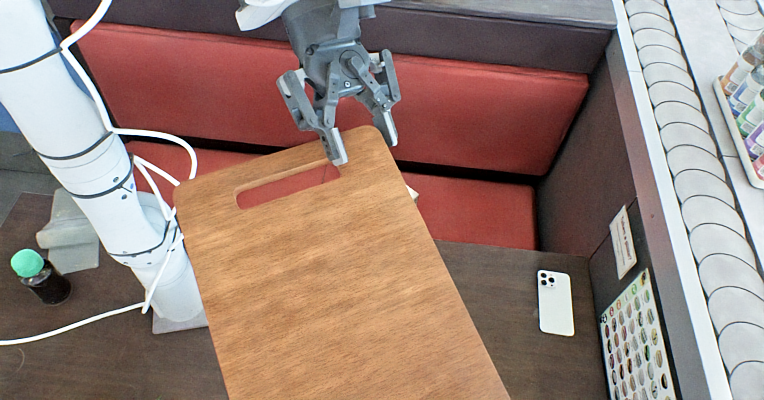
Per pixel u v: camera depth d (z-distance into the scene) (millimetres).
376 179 562
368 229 536
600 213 1219
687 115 1065
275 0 497
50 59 541
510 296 1156
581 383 1054
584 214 1317
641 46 1186
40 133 597
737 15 1273
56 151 623
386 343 488
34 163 2122
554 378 1057
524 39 1260
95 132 639
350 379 472
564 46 1265
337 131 547
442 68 1327
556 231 1517
